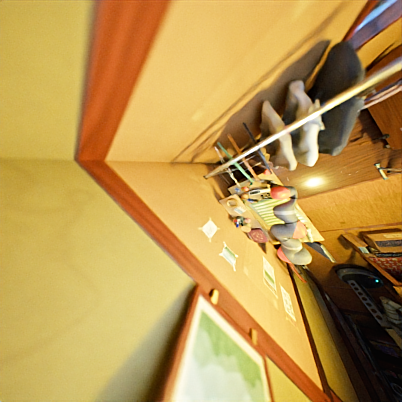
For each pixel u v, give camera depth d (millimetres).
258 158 1686
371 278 1621
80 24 163
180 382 241
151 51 211
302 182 1601
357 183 1376
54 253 258
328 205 1602
